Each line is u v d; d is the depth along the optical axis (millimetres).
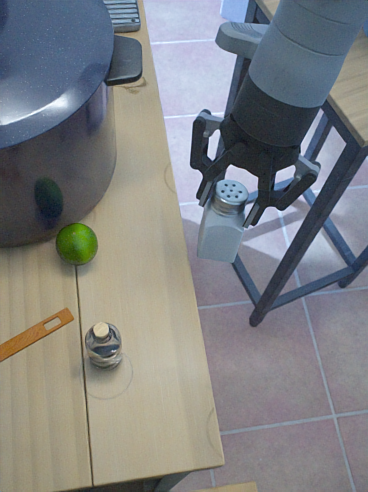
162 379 639
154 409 623
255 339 1586
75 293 679
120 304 677
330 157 1897
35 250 701
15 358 638
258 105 483
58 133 547
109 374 638
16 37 544
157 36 2098
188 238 1718
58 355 643
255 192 1653
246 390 1518
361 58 877
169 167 772
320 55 440
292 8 429
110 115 647
